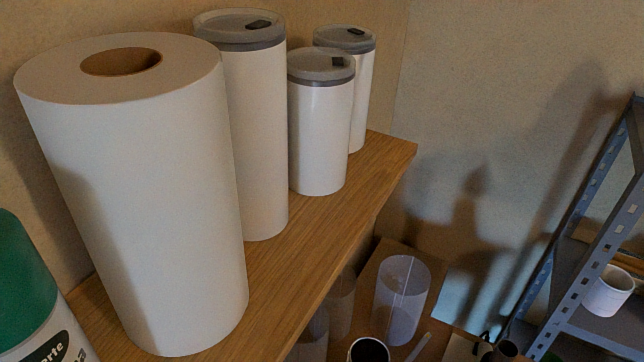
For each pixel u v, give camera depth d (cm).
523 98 100.5
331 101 40.8
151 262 25.0
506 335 146.4
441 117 113.8
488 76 101.8
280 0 51.6
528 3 89.2
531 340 101.5
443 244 137.8
